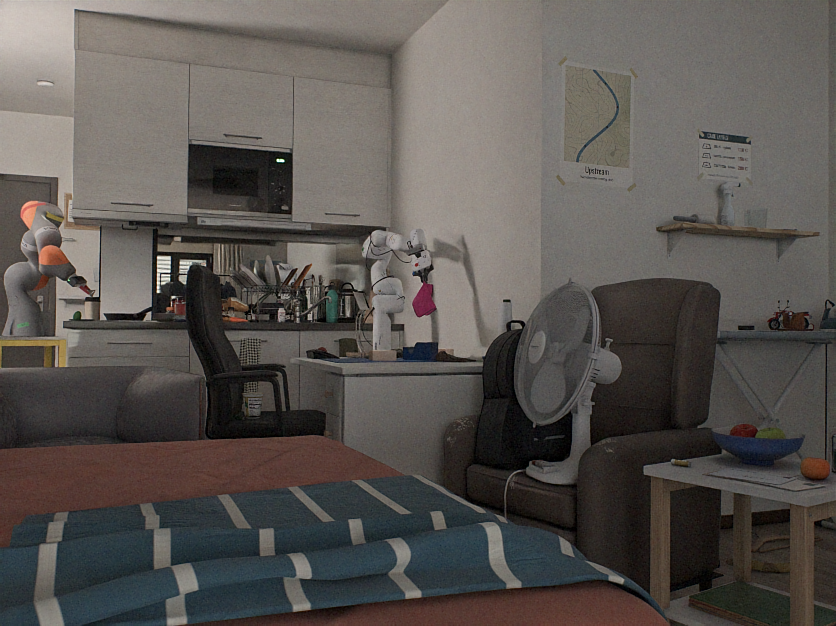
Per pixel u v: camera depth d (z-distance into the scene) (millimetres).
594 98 3258
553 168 3184
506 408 2566
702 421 2522
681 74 3427
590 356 2167
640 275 3335
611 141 3287
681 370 2402
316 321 4891
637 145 3337
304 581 816
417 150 4452
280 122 4613
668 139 3397
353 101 4780
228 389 3081
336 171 4735
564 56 3210
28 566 837
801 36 3687
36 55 4964
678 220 3269
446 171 4062
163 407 2602
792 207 3654
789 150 3651
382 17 4296
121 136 4291
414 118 4504
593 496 2159
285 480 1410
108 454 1704
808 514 1645
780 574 2839
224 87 4497
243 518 1104
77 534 991
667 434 2344
